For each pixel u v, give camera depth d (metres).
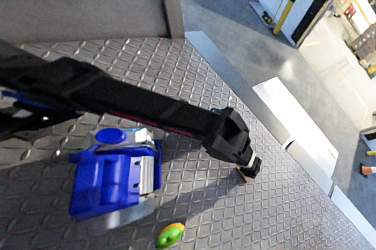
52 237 0.303
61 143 0.352
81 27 0.417
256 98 0.787
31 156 0.322
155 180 0.420
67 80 0.181
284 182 0.703
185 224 0.435
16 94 0.184
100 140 0.297
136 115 0.194
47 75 0.172
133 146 0.338
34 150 0.327
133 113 0.192
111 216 0.288
